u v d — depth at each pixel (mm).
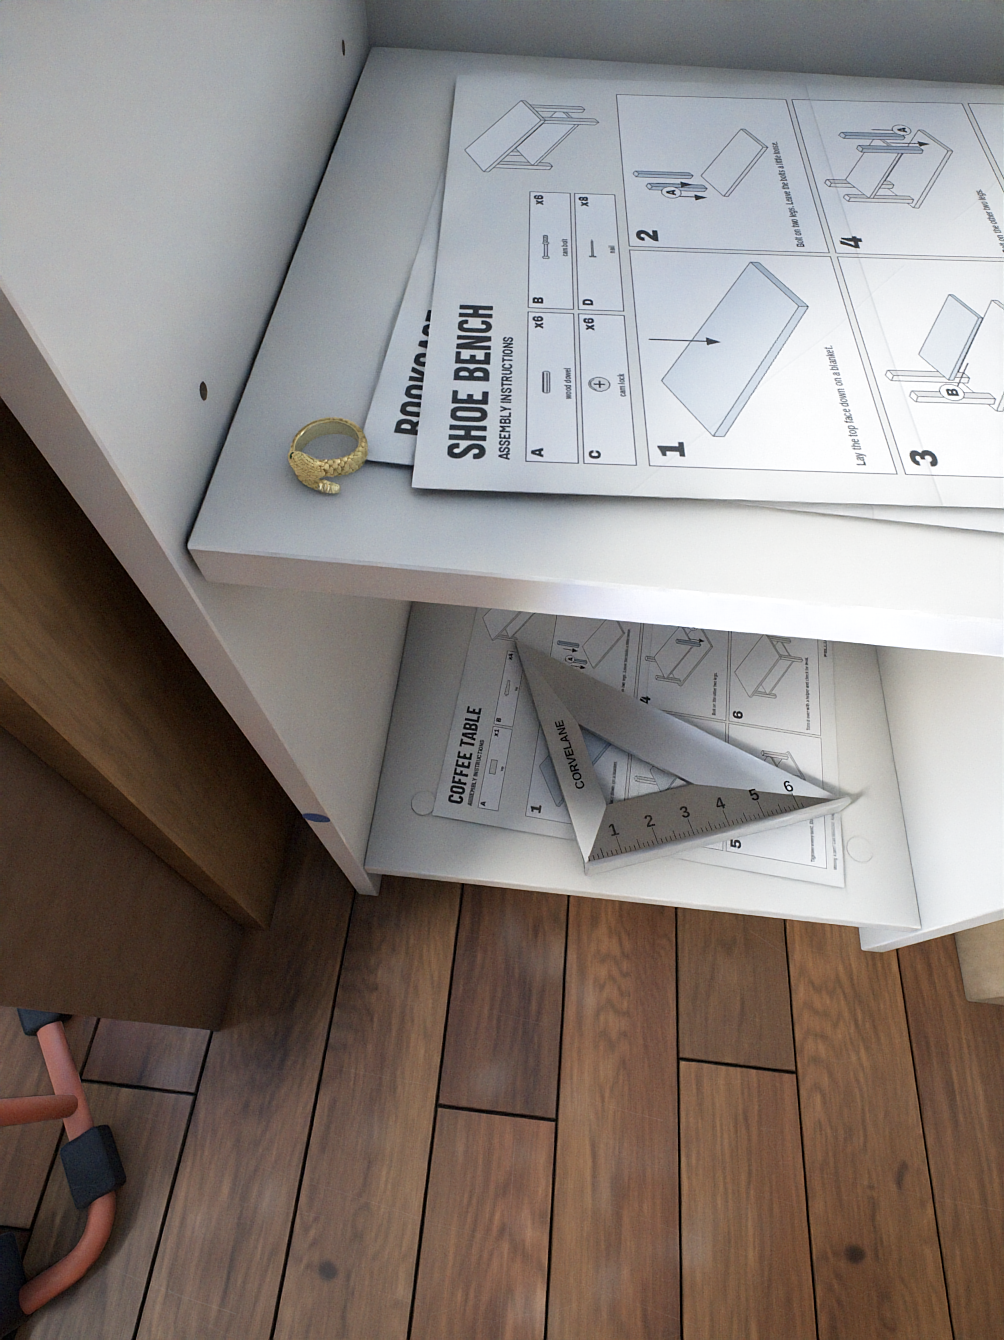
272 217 228
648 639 568
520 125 275
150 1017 368
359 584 193
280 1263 457
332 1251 459
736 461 197
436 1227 466
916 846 485
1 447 162
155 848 329
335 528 190
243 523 190
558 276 234
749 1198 474
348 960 539
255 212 215
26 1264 455
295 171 244
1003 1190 477
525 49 312
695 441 200
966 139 273
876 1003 528
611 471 195
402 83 295
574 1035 517
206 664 237
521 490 191
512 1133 489
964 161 266
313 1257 458
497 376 212
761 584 183
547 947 545
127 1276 453
